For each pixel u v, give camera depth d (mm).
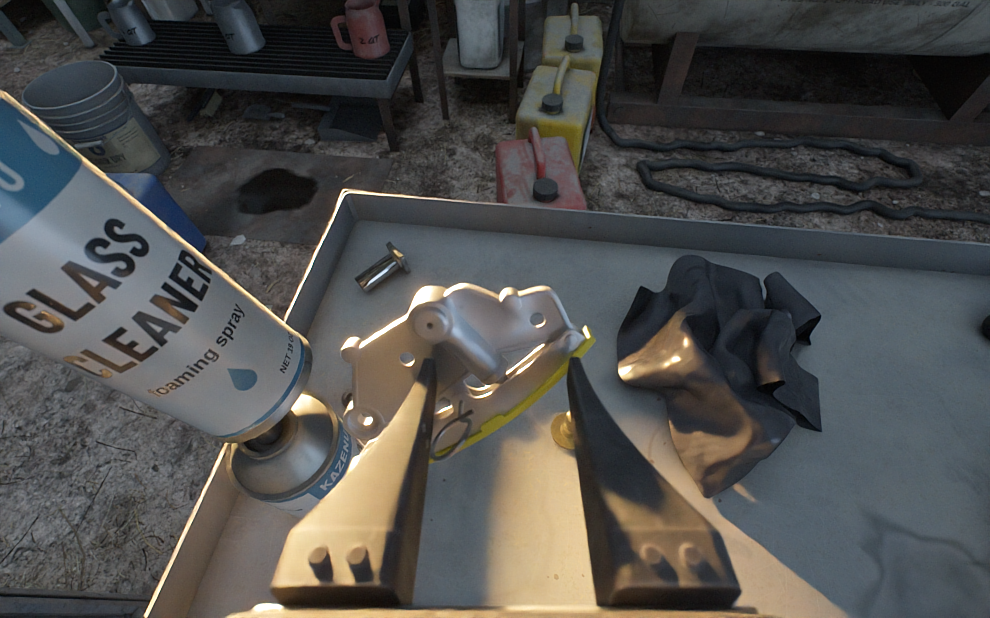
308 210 1759
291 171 1888
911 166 1753
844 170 1792
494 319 162
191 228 1579
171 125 2099
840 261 527
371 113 2098
